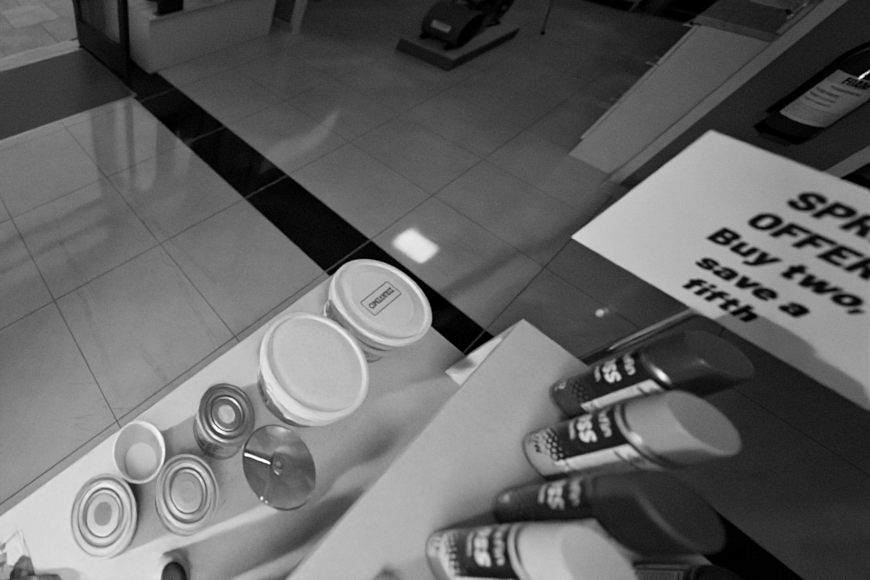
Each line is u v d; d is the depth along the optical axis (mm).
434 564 458
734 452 374
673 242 521
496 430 567
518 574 353
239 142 2631
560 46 3675
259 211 2206
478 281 1907
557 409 585
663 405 403
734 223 472
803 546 1248
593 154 2481
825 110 1574
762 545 1248
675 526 335
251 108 2910
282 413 746
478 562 396
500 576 372
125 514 595
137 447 743
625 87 3177
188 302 1813
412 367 861
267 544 657
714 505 1317
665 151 2085
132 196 2275
